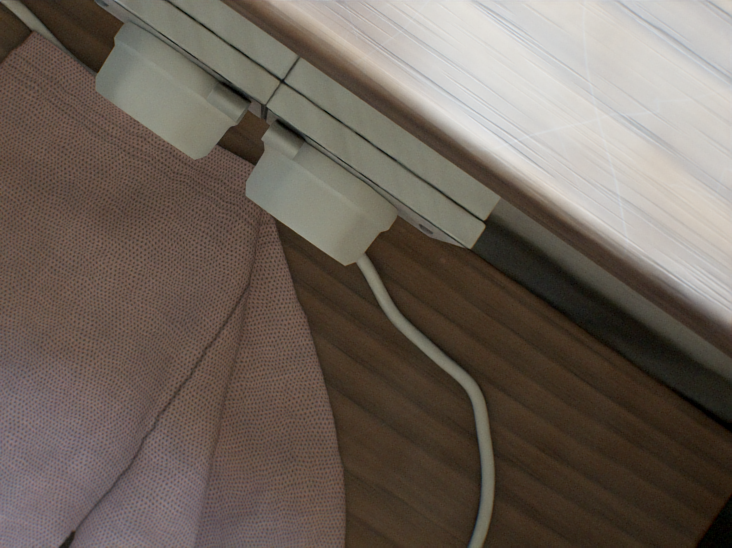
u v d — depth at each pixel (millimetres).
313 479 598
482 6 253
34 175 603
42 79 607
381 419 605
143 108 411
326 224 410
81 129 606
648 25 253
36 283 602
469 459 605
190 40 388
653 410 606
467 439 605
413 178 387
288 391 604
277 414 602
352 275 608
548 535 604
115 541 579
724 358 548
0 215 600
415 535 604
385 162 387
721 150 252
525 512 604
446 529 604
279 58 389
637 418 606
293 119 388
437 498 604
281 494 590
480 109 252
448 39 252
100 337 600
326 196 410
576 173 251
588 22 252
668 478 605
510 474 605
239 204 594
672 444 606
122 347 599
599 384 606
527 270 818
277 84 388
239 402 603
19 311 604
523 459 605
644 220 251
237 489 598
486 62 252
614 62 252
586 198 251
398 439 605
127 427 594
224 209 595
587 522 604
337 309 607
